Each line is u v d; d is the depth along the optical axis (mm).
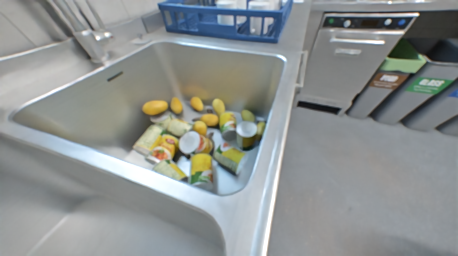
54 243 439
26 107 364
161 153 532
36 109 377
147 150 566
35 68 421
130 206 487
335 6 992
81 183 469
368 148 1296
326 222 952
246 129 558
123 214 474
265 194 212
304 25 712
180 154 608
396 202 1025
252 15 542
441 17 1345
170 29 682
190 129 599
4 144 336
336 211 990
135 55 559
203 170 482
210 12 580
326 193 1062
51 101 396
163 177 234
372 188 1082
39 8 418
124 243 428
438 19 1356
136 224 455
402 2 903
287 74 426
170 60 680
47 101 390
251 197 211
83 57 500
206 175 475
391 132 1403
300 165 1202
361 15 988
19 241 408
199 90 748
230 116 642
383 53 1081
